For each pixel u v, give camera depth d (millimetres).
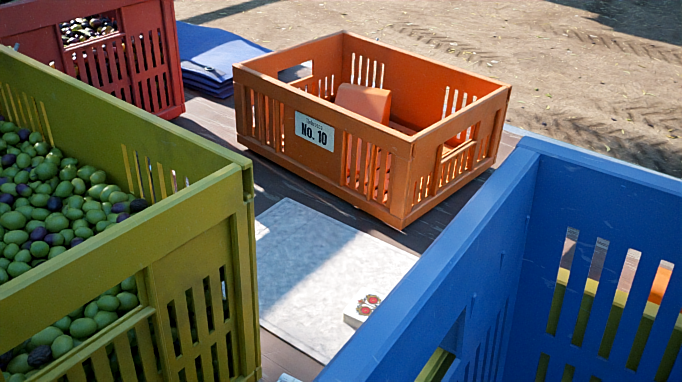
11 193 617
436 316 285
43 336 450
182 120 1218
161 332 496
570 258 890
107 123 616
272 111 1029
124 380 492
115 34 1027
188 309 556
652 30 4003
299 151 1021
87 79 1013
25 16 877
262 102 1032
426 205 946
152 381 523
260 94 1021
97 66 1039
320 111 930
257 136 1089
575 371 433
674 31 4007
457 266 294
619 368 413
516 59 3407
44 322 392
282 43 3460
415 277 278
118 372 514
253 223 544
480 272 334
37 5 886
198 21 3734
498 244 353
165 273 485
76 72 1003
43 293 383
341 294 797
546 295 424
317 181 1005
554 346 435
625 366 419
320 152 983
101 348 445
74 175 646
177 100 1196
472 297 331
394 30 3754
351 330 742
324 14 3982
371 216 960
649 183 359
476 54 3445
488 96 970
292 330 738
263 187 1019
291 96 964
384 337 245
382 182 910
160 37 1117
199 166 544
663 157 2479
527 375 458
